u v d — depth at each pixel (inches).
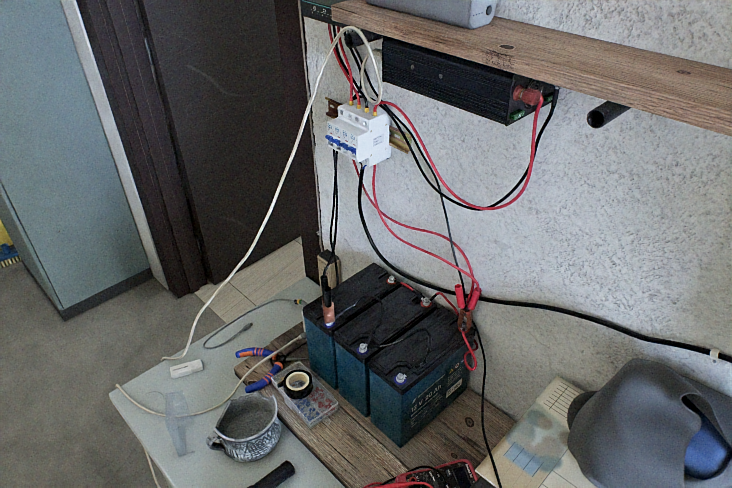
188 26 72.90
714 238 23.09
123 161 81.11
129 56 70.33
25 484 67.68
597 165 25.54
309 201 46.82
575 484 27.18
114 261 91.54
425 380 34.66
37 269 84.70
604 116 19.17
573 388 31.77
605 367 30.55
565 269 29.63
